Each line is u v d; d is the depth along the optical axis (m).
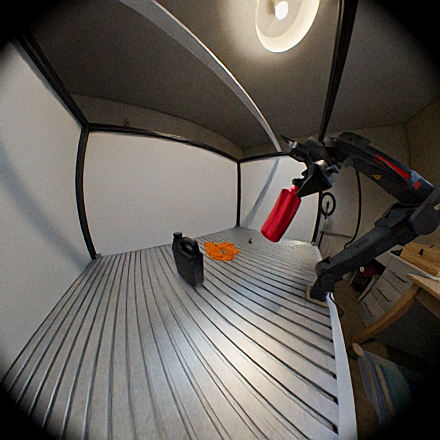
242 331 0.124
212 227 0.910
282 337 0.085
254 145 1.595
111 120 0.327
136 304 0.159
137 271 0.300
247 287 0.284
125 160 0.338
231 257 0.502
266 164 0.784
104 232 0.314
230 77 0.116
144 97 0.361
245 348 0.082
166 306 0.184
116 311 0.108
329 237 0.803
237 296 0.247
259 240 0.727
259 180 0.884
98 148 0.199
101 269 0.215
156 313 0.151
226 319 0.166
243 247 0.632
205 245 0.650
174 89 0.377
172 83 0.310
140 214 0.480
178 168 0.601
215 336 0.115
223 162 0.877
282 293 0.218
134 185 0.421
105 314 0.083
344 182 0.529
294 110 0.471
